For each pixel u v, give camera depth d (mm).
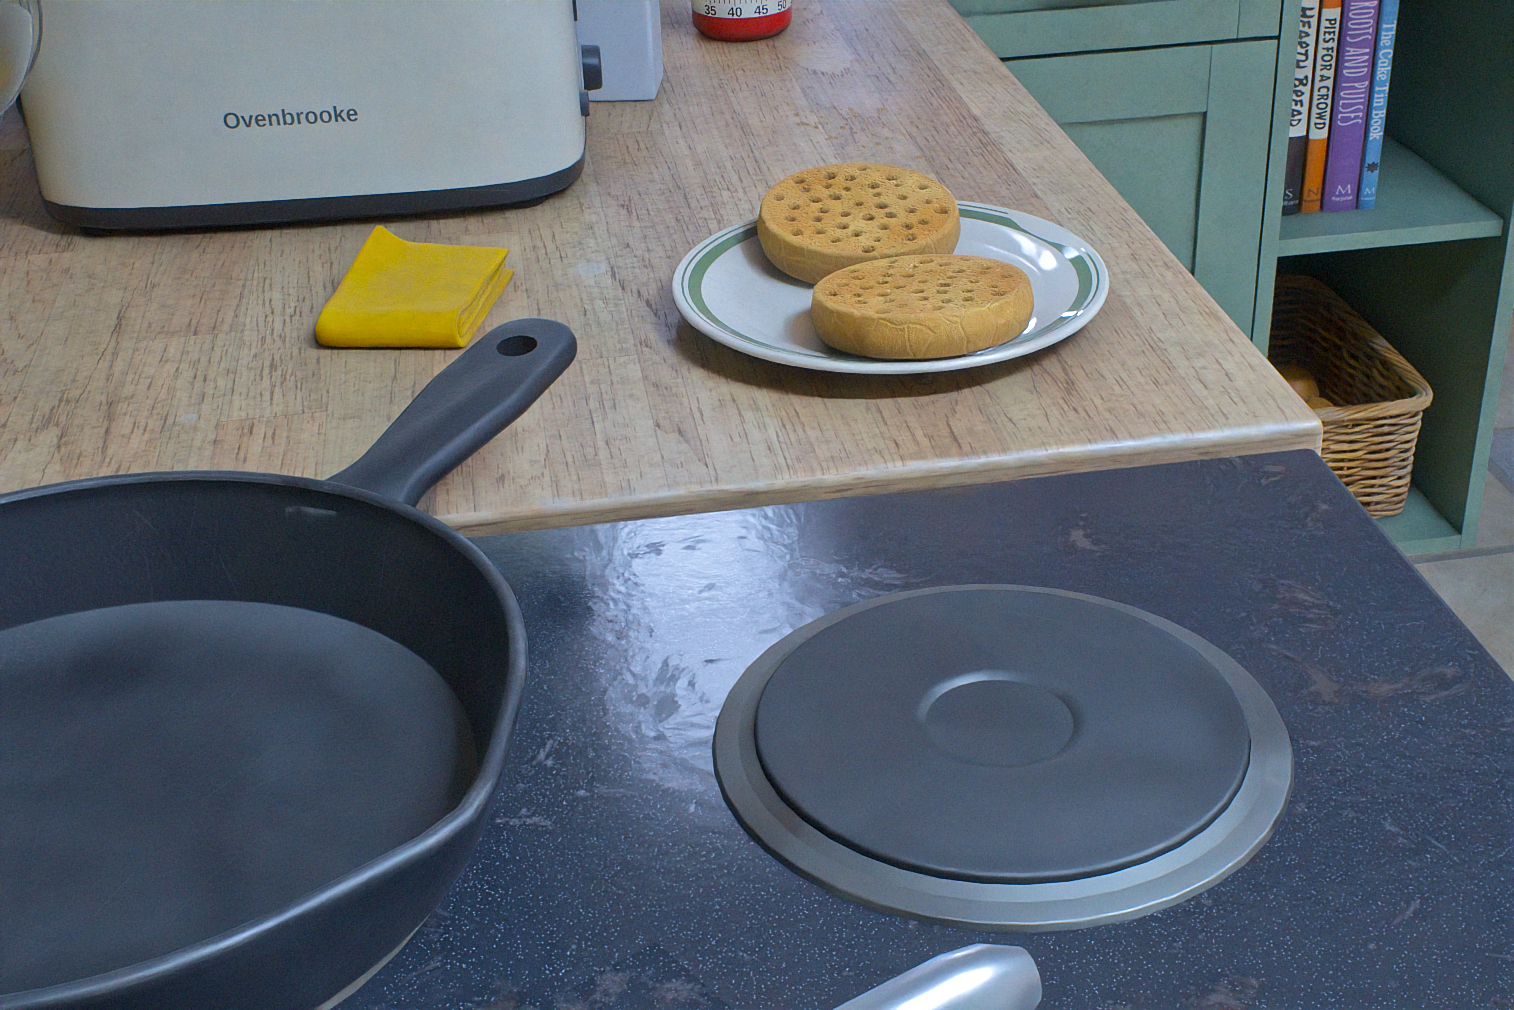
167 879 527
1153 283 873
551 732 604
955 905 525
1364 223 2017
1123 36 1847
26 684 610
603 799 574
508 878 545
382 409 790
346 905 464
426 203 962
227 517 643
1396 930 515
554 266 914
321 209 959
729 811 567
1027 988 356
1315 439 757
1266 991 497
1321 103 1989
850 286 808
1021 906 523
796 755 577
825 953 515
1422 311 2218
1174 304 853
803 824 553
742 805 565
